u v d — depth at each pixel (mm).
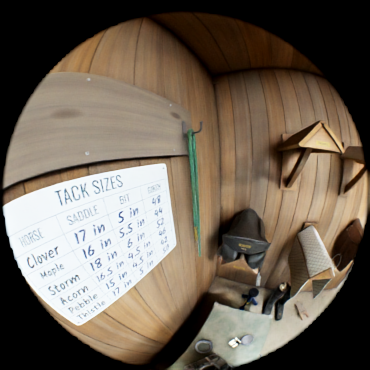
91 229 204
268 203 880
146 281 358
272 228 906
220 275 1415
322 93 313
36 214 105
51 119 99
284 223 834
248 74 618
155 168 358
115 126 215
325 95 300
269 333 464
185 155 513
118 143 229
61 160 135
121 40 136
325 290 508
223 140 940
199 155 636
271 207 873
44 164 109
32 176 92
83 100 139
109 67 165
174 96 400
